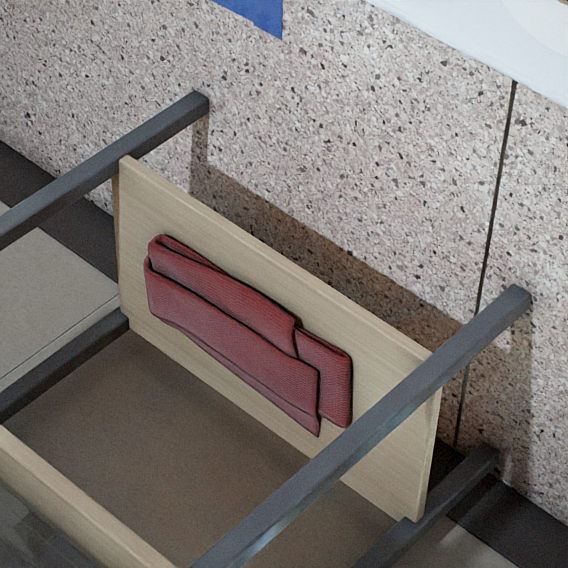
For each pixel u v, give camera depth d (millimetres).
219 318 2120
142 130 2182
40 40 2471
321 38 1997
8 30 2522
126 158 2147
